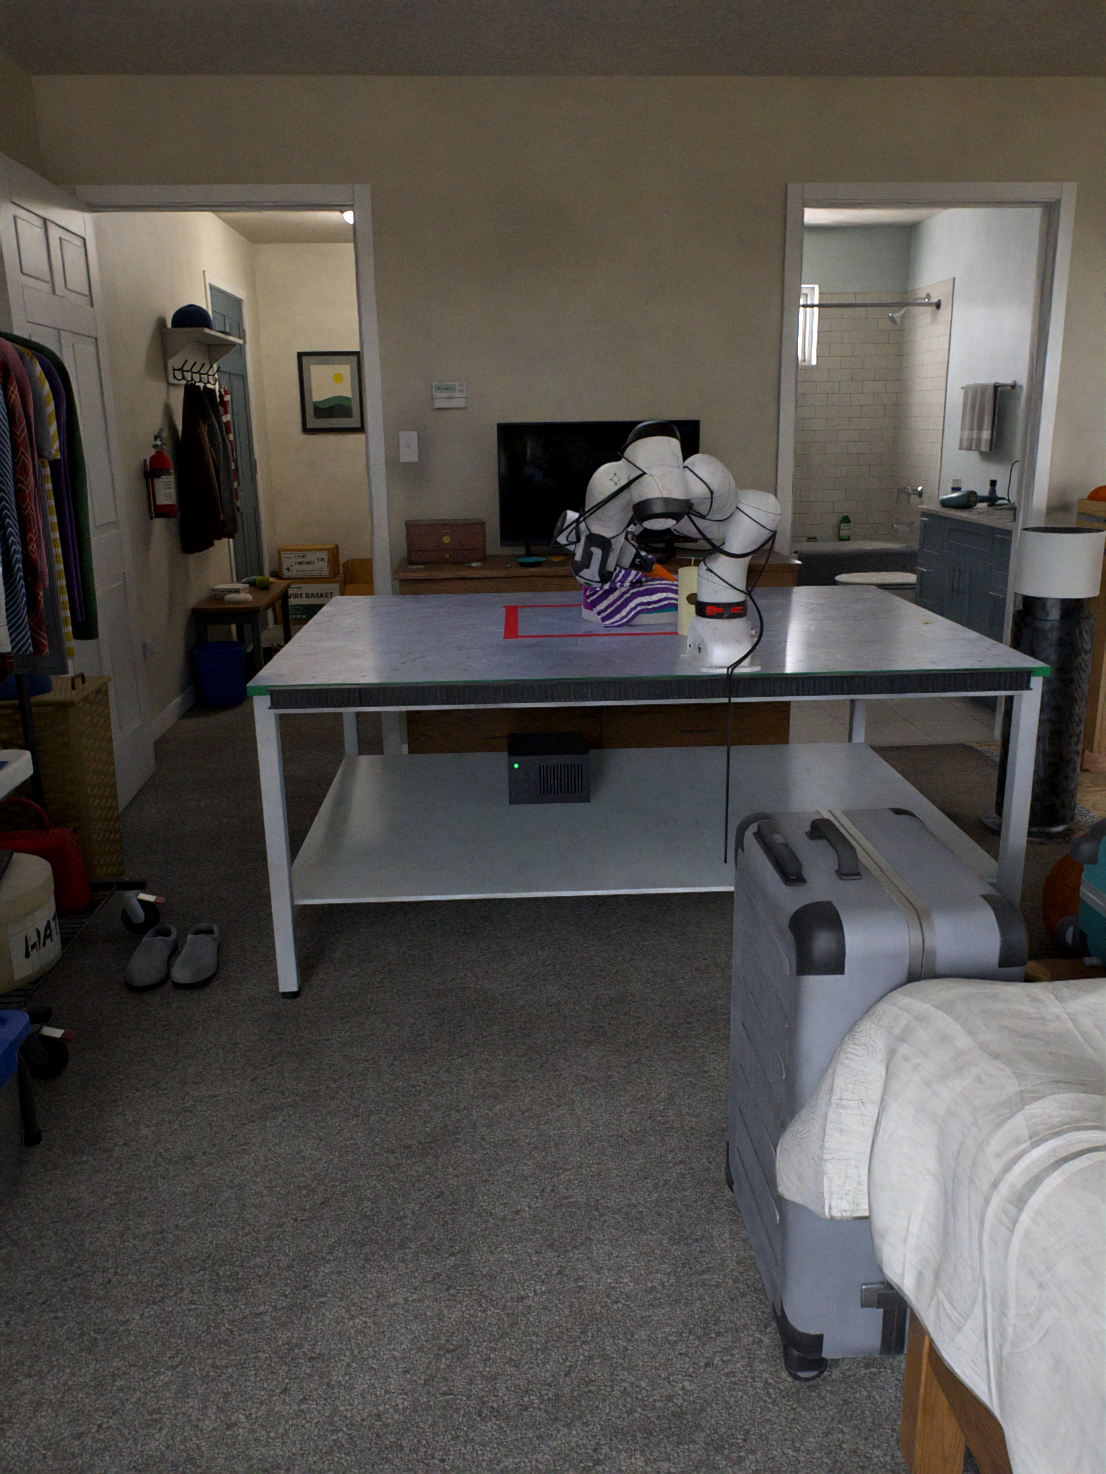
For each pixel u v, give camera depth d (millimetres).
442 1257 1846
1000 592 4884
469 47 3582
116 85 3816
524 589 3891
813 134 3992
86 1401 1584
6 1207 1981
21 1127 2207
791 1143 1448
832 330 7256
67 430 2633
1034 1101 1057
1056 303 4184
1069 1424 891
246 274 7181
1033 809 3596
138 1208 1973
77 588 2648
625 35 3492
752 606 3394
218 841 3706
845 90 3961
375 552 4269
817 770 3573
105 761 3233
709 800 3309
